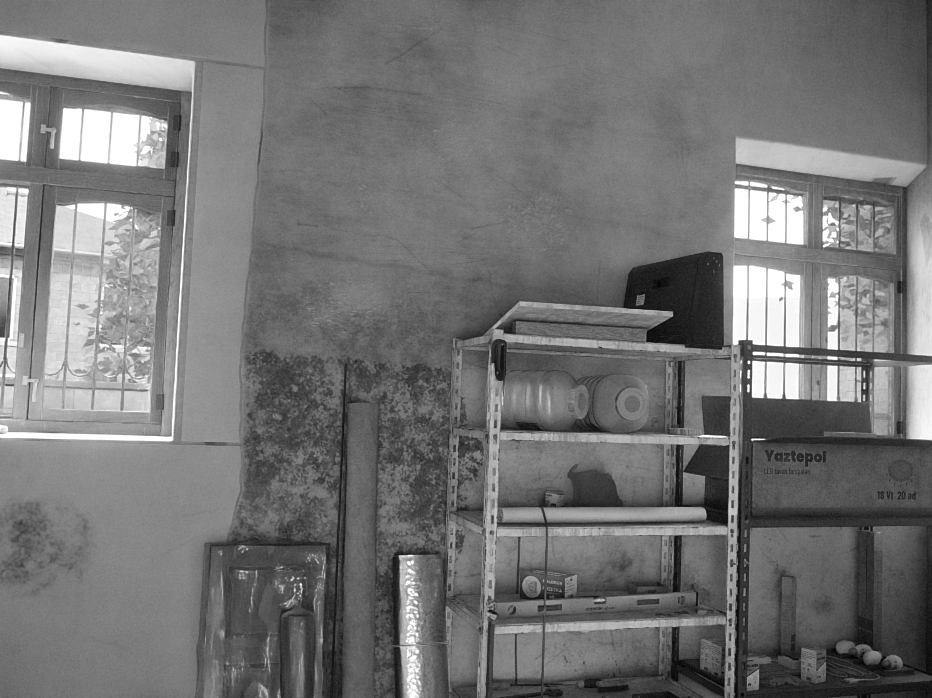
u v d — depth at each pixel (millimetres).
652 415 3517
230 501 3026
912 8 4016
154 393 3293
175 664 2946
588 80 3515
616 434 2948
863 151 3889
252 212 3100
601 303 3479
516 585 3287
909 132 3971
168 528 2963
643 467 3493
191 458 2997
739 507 3078
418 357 3252
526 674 3307
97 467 2909
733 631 3029
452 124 3338
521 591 3189
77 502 2886
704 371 3596
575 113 3490
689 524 3053
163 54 3043
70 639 2857
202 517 2997
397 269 3247
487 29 3401
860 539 3664
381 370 3210
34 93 3235
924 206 4030
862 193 4296
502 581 3300
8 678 2798
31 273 3190
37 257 3199
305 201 3162
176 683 2944
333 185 3195
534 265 3405
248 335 3080
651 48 3606
